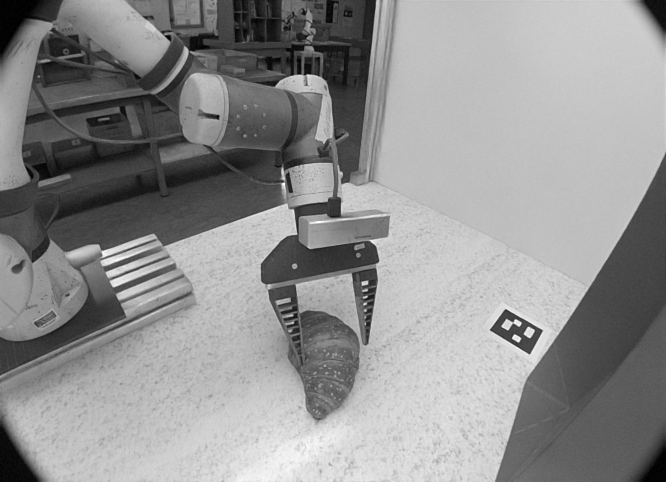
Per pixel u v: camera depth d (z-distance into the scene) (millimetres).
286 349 421
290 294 347
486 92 585
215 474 294
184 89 288
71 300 368
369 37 11323
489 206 661
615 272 270
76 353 372
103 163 2348
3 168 199
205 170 2909
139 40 293
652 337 157
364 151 821
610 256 279
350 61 10893
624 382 174
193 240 597
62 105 1717
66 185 2035
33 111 1620
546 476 230
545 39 484
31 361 333
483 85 585
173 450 307
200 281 511
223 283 511
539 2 467
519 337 462
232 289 502
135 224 2143
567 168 531
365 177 843
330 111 363
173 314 452
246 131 299
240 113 286
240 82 294
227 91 276
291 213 701
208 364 393
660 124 410
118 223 2137
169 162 2418
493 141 609
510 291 544
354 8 10717
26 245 236
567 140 516
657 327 154
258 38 5598
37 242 331
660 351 156
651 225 234
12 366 305
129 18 280
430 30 616
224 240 604
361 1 10759
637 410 173
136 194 2476
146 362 385
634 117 434
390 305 499
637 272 244
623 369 172
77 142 2327
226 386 372
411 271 570
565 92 492
